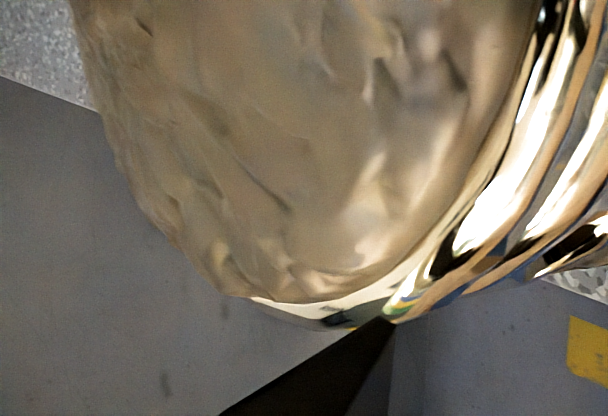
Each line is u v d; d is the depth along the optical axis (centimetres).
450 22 10.4
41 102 153.0
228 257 14.2
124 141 15.8
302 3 11.2
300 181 12.2
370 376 7.7
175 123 13.4
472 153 11.0
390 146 11.1
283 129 12.0
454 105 10.6
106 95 15.1
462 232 11.6
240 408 7.2
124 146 15.8
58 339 160.6
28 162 153.8
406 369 189.3
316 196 12.1
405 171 11.1
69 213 157.9
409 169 11.1
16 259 155.6
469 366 181.6
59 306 159.8
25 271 156.5
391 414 189.7
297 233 12.5
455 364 184.6
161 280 166.3
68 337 161.3
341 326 13.7
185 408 172.1
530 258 13.0
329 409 7.3
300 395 7.4
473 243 11.7
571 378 162.4
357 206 11.8
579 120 10.7
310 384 7.5
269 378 177.8
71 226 158.4
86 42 15.2
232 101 12.4
